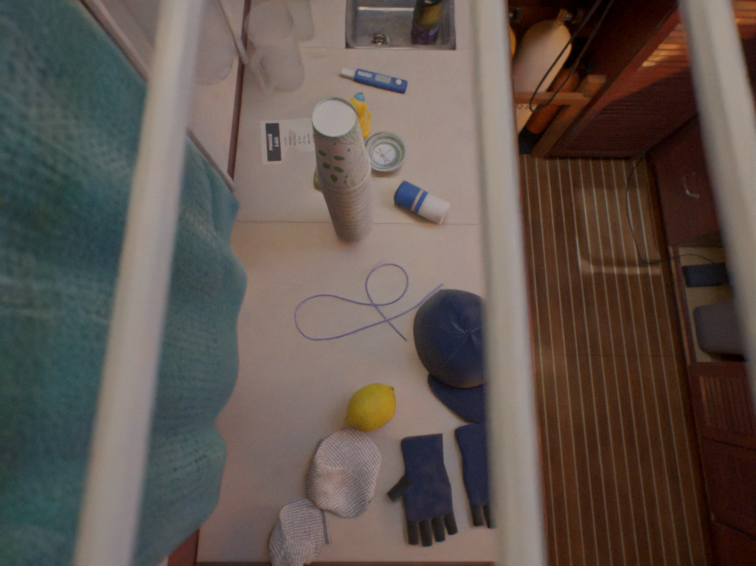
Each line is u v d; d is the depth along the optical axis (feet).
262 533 2.035
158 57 0.279
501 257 0.252
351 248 2.377
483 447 2.095
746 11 3.278
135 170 0.568
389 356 2.242
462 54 2.692
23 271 0.394
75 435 0.446
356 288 2.324
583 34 4.435
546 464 4.888
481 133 0.278
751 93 4.058
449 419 2.173
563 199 5.669
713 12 0.299
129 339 0.235
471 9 0.306
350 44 2.688
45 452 0.412
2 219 0.368
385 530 2.048
